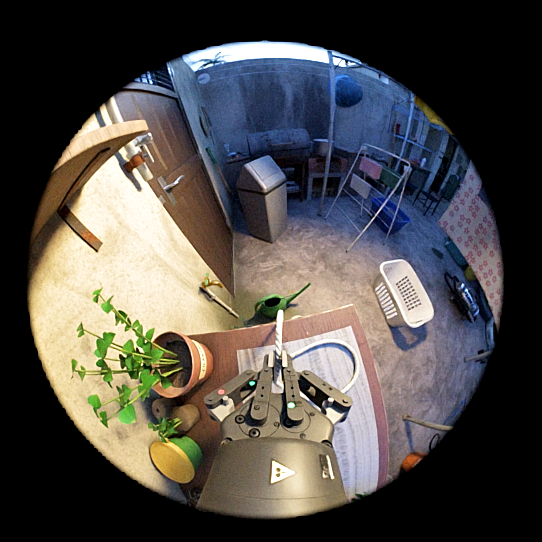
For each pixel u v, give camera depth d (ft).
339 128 4.231
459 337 1.950
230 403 0.301
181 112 1.566
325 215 5.573
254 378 0.402
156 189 1.228
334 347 0.855
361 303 3.437
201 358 0.721
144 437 0.436
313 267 4.268
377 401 0.595
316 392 0.327
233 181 6.473
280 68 1.807
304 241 4.890
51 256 0.225
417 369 2.137
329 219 5.402
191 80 1.442
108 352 0.529
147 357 0.456
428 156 4.397
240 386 0.353
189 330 1.560
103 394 0.362
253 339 0.974
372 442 0.431
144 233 1.065
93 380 0.344
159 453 0.366
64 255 0.319
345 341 0.861
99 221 0.572
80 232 0.418
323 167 4.763
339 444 0.492
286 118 3.970
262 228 4.610
